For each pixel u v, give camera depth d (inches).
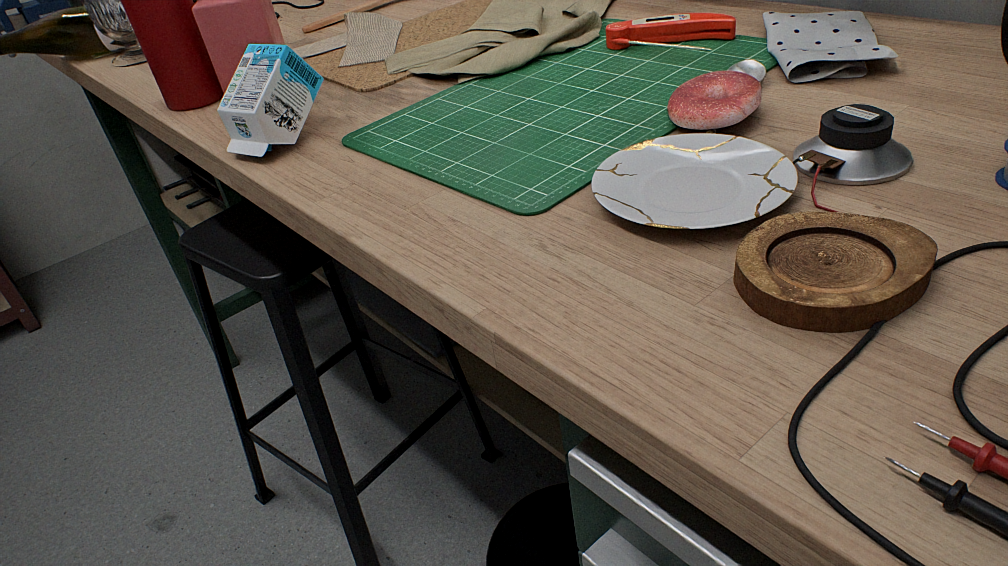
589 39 36.82
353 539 51.70
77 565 59.10
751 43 33.69
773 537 14.18
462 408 67.58
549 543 46.50
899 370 16.19
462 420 66.32
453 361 55.28
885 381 15.98
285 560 56.69
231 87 30.37
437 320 21.77
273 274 42.07
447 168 27.32
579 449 19.91
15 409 76.45
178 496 63.56
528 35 39.07
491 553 41.49
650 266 20.66
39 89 93.01
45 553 60.54
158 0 34.13
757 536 14.56
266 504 61.48
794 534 13.64
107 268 98.39
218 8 33.34
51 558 60.04
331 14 49.38
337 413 69.31
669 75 31.89
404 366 73.58
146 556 58.85
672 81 31.28
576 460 19.70
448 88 34.32
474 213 24.52
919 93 27.33
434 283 21.43
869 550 12.84
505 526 42.97
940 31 32.01
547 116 30.05
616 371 17.35
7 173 94.04
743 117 26.06
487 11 42.63
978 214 20.57
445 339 54.17
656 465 16.20
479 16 43.54
